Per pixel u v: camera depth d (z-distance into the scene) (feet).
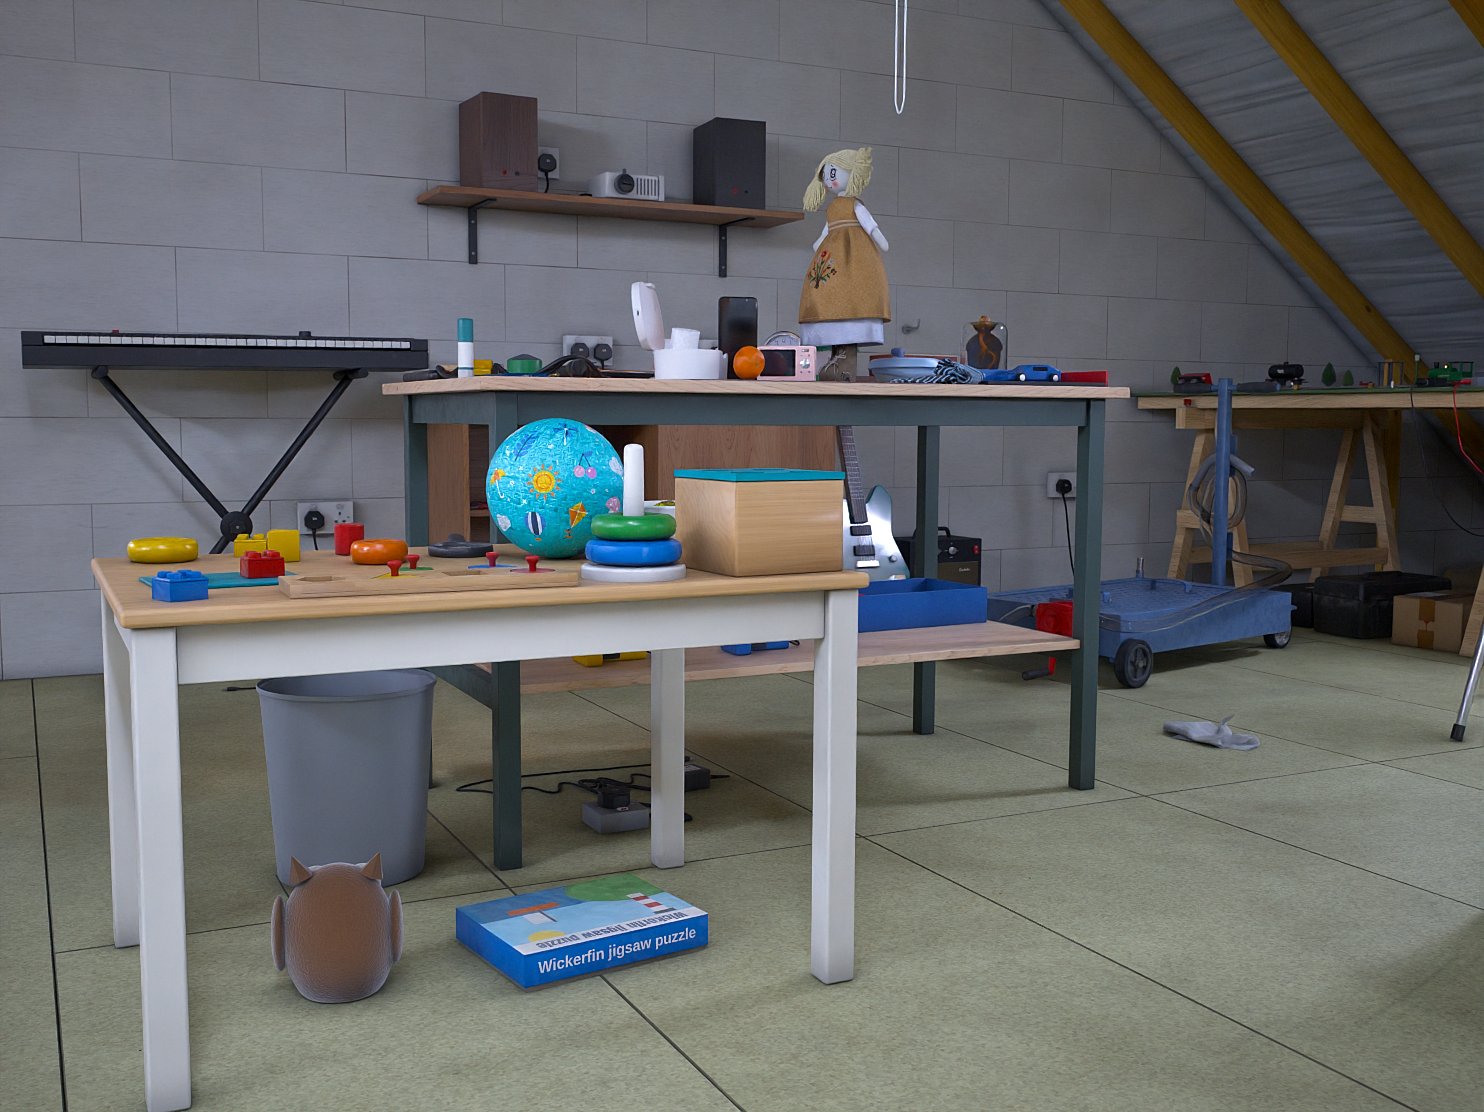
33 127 12.004
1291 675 12.805
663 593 5.245
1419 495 19.872
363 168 13.219
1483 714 11.136
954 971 5.904
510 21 13.705
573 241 14.170
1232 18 14.908
